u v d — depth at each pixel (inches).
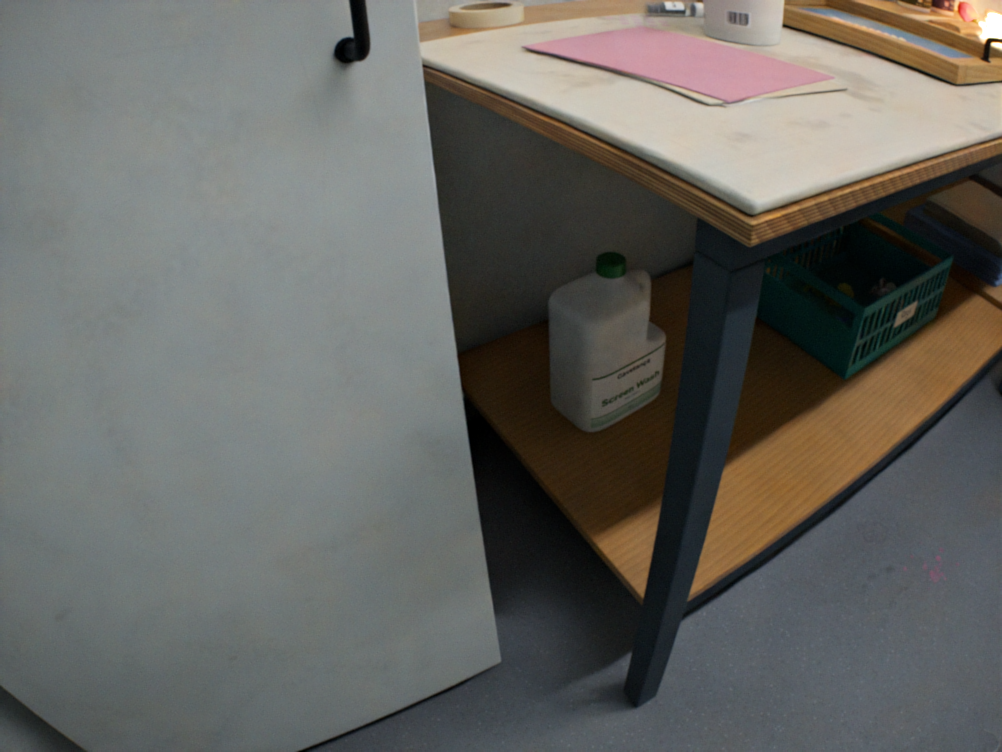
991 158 24.55
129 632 22.54
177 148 15.14
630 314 40.41
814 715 35.06
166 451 19.59
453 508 28.09
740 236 16.02
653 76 23.71
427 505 27.17
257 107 15.71
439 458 26.03
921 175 18.96
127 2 12.35
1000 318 51.96
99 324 16.34
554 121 21.78
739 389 21.55
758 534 37.20
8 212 13.30
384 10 15.91
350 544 26.15
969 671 34.56
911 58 28.30
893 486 49.02
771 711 35.91
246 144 16.10
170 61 13.81
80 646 21.54
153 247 16.17
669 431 44.56
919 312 49.74
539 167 48.85
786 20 34.87
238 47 14.55
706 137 18.92
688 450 23.08
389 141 18.17
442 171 45.10
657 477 41.48
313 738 33.57
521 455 43.84
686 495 24.19
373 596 28.73
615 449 43.66
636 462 42.62
